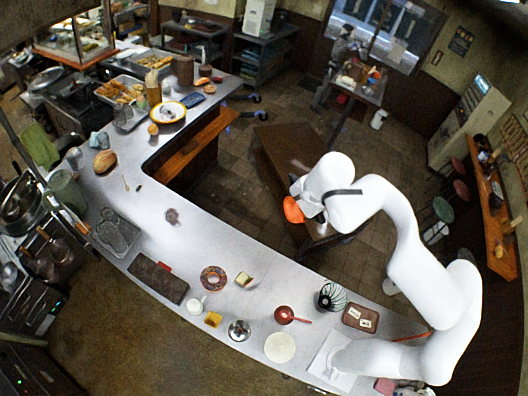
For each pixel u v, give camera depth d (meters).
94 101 1.410
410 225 0.394
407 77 3.314
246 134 2.816
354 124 3.420
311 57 3.810
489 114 2.166
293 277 0.980
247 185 2.402
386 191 0.450
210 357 1.488
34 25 0.332
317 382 0.748
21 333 0.908
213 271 0.903
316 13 3.191
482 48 2.274
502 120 2.066
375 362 0.458
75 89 1.632
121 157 1.140
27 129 0.707
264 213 2.261
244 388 1.401
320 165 0.454
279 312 0.864
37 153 0.812
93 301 1.486
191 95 1.524
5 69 2.278
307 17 3.286
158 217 1.006
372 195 0.441
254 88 3.265
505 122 1.964
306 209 0.636
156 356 1.400
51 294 1.166
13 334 0.830
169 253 0.929
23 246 0.995
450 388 1.219
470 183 2.435
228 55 2.995
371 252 2.243
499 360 0.965
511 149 1.762
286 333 0.844
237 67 3.399
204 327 0.800
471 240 2.011
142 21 4.686
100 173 1.050
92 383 1.136
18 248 0.957
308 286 0.969
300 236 2.012
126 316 1.503
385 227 2.451
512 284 1.225
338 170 0.447
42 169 1.274
